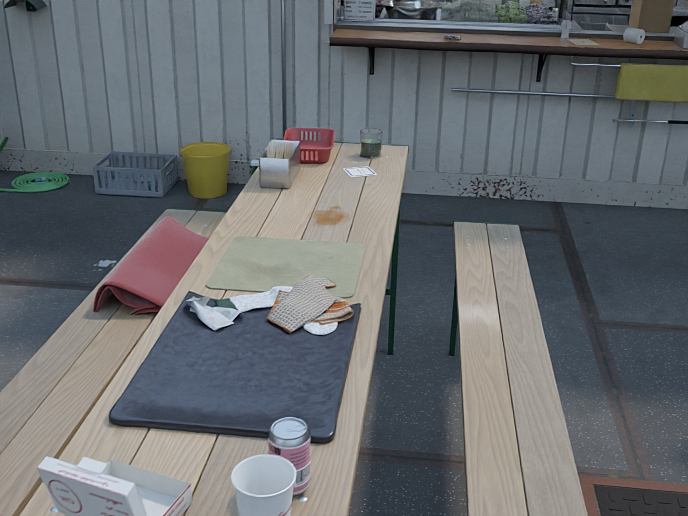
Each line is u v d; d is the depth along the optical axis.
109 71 4.773
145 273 2.581
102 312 2.485
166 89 4.776
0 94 4.931
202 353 1.703
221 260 2.114
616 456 2.649
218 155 4.605
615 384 3.031
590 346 3.278
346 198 2.554
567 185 4.719
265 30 4.569
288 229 2.319
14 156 5.061
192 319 1.827
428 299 3.624
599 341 3.315
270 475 1.204
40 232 4.231
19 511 1.723
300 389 1.590
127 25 4.668
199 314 1.819
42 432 1.945
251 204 2.493
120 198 4.697
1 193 4.738
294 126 4.785
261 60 4.640
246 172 4.922
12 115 4.977
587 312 3.539
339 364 1.651
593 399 2.940
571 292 3.710
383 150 3.016
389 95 4.653
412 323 3.424
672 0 4.623
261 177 2.613
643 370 3.122
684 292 3.729
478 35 4.375
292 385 1.601
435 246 4.153
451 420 2.811
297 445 1.269
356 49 4.552
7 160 5.078
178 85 4.776
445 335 3.338
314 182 2.684
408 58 4.538
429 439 2.713
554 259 4.033
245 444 1.434
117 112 4.870
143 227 4.314
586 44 4.161
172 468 1.373
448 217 4.516
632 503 2.447
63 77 4.821
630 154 4.627
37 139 5.003
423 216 4.523
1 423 1.974
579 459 2.632
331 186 2.652
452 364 3.138
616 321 3.470
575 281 3.813
